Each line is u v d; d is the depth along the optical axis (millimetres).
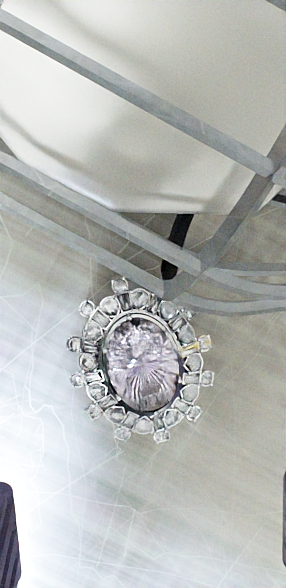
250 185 139
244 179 154
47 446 207
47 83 143
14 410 205
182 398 181
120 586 212
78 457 208
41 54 142
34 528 209
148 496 210
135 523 211
